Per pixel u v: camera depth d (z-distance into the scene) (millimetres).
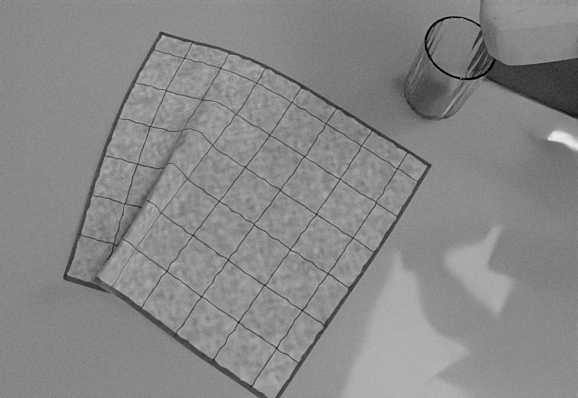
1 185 503
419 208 498
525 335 468
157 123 516
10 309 472
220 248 485
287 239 488
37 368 458
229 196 498
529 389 455
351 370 461
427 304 476
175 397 454
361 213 494
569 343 466
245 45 542
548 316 472
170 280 478
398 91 529
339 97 527
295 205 496
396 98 527
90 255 483
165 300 473
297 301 474
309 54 539
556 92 526
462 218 496
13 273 480
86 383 456
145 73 530
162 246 485
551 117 524
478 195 502
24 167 508
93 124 519
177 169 480
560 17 216
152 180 500
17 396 451
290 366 458
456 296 477
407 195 499
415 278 482
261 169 505
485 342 467
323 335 469
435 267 484
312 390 456
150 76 529
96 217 492
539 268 484
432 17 552
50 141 515
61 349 463
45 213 496
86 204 495
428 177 506
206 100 519
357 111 523
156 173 502
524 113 524
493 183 505
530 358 463
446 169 508
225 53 536
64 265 483
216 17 550
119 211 494
